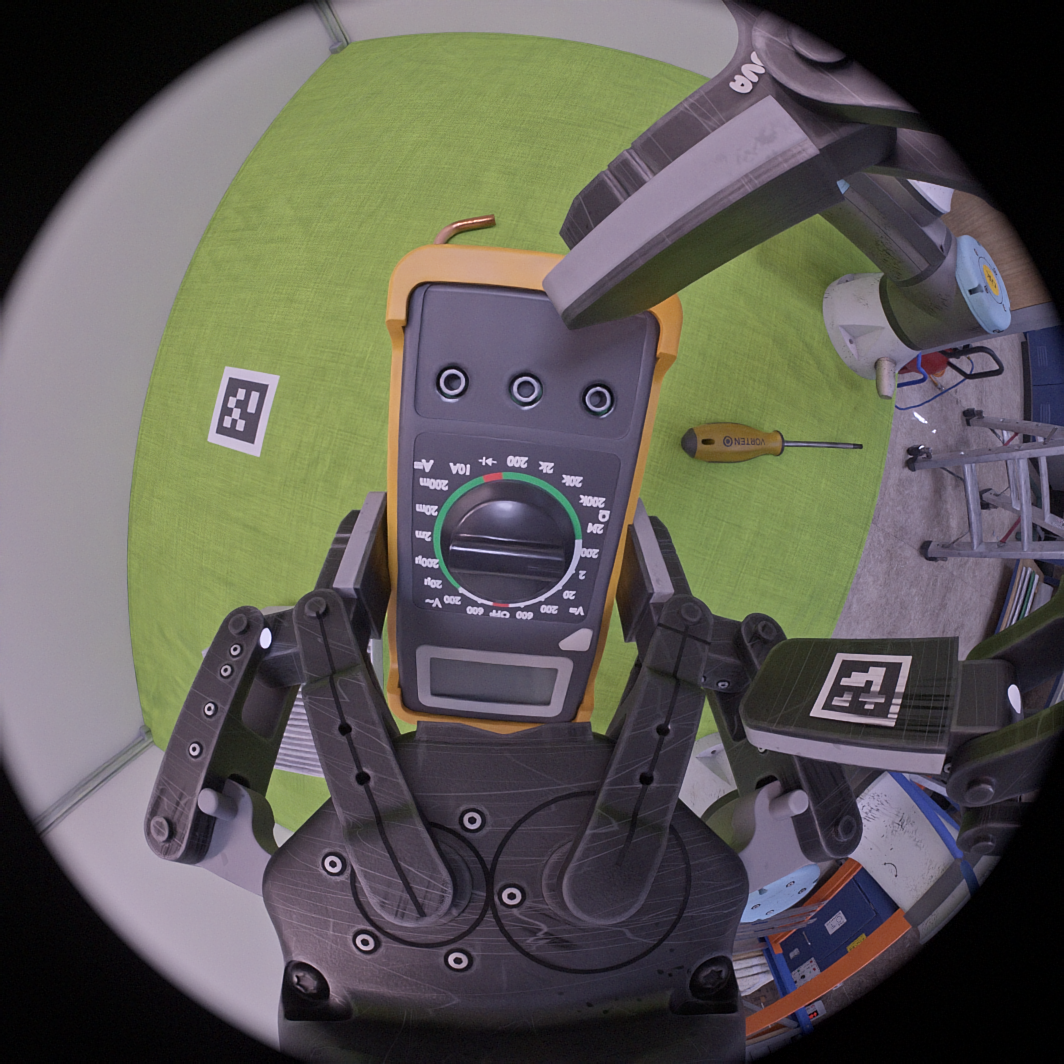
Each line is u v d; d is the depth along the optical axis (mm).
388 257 336
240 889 304
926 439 1142
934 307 184
